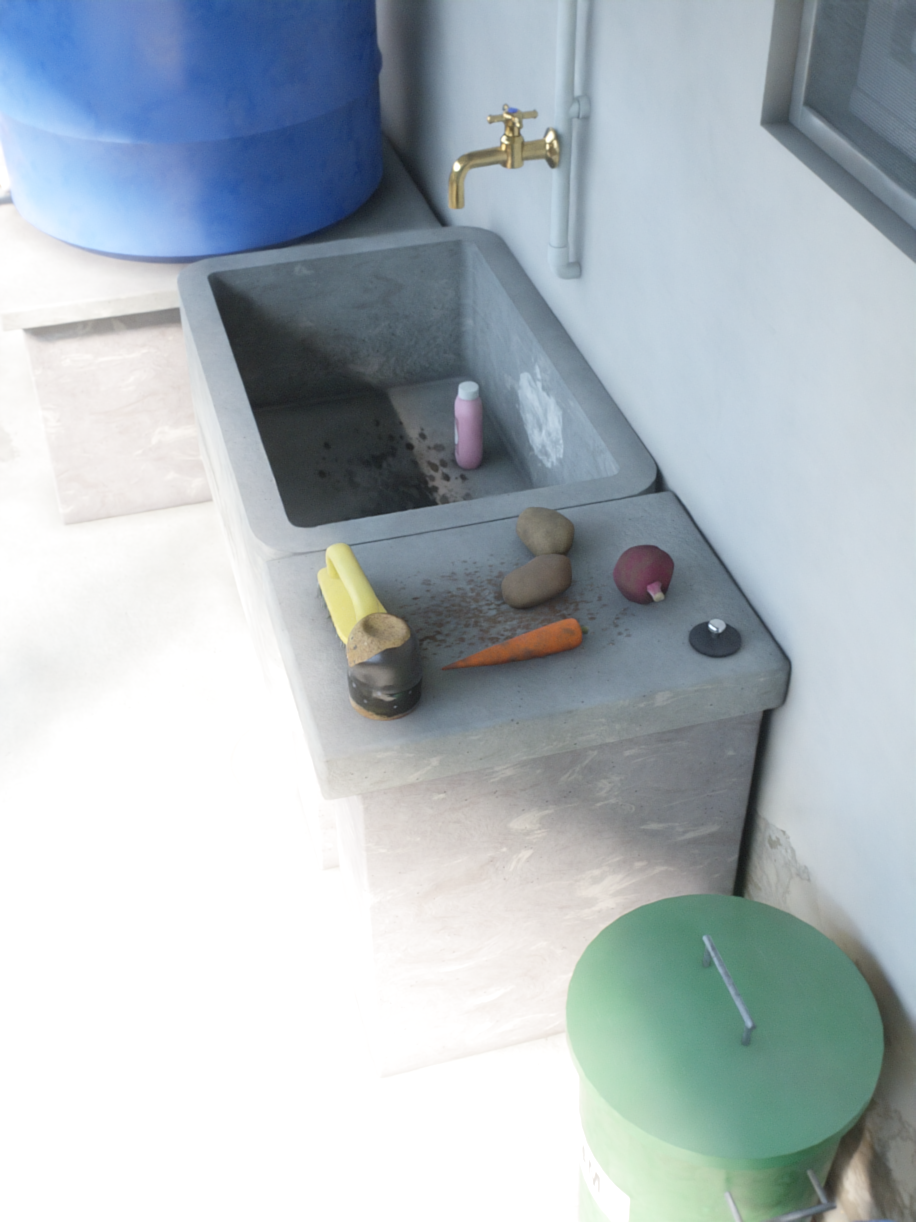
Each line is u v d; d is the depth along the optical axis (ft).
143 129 8.435
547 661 5.692
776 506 5.585
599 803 5.916
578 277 7.252
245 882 7.519
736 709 5.747
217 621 9.067
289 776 8.077
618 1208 5.368
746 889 6.589
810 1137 4.808
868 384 4.764
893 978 5.350
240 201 8.784
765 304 5.371
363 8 8.831
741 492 5.872
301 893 7.463
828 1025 5.074
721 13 5.293
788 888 6.130
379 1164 6.345
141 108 8.359
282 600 5.981
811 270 4.993
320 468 8.261
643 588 5.818
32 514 9.916
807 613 5.494
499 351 8.262
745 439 5.746
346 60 8.790
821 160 4.937
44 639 8.951
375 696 5.370
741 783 6.079
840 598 5.217
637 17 6.021
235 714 8.447
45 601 9.223
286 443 8.452
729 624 5.850
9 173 9.281
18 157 8.995
